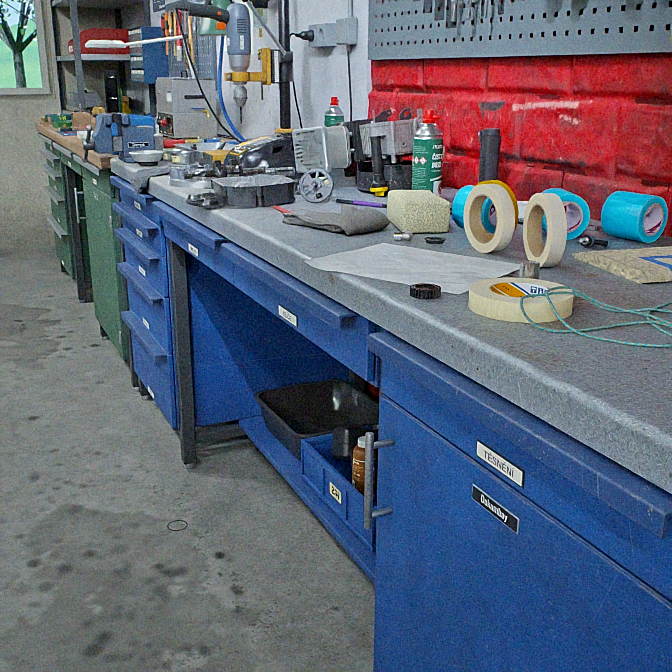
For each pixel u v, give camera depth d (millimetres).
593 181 1685
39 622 1836
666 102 1498
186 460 2532
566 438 795
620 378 801
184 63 4226
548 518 854
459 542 1026
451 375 959
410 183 1961
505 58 1886
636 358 858
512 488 915
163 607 1888
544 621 883
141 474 2513
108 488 2428
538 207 1254
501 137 1833
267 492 2408
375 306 1125
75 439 2751
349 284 1193
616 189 1623
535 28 1741
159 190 2213
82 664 1706
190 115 3467
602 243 1401
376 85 2464
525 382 838
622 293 1109
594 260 1263
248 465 2573
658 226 1439
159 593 1939
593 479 733
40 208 5723
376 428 2173
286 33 2490
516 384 852
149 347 2538
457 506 1019
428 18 2109
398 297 1091
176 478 2489
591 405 753
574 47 1642
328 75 2736
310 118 2916
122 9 5497
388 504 1198
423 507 1100
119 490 2417
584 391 769
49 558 2077
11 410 2984
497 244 1315
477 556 991
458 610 1050
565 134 1737
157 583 1977
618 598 771
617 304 1058
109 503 2344
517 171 1899
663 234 1540
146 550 2112
